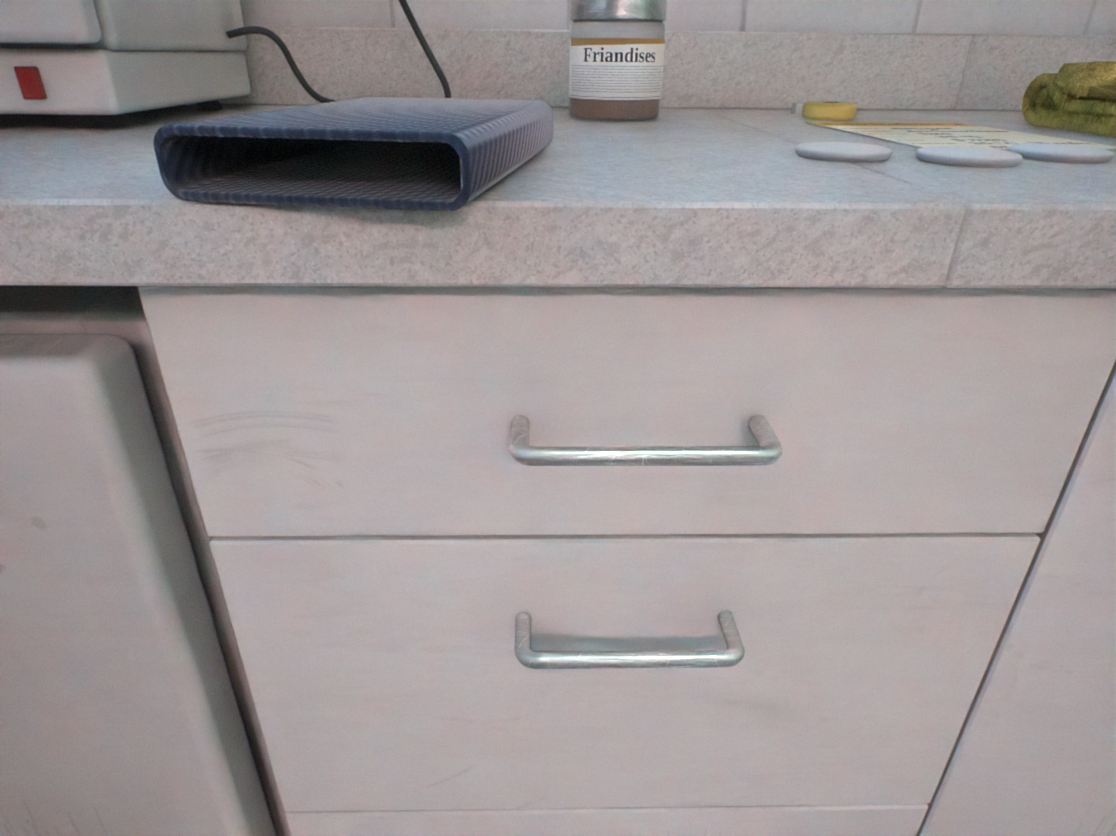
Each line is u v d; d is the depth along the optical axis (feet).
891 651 1.506
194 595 1.527
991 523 1.349
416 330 1.141
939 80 2.658
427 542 1.348
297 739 1.603
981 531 1.358
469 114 1.120
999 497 1.320
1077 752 1.677
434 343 1.153
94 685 1.509
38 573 1.363
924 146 1.602
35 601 1.396
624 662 1.328
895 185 1.140
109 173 1.180
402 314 1.128
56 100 1.717
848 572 1.400
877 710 1.594
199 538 1.589
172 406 1.198
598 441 1.246
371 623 1.440
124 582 1.377
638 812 1.755
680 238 1.013
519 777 1.682
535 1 2.566
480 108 1.241
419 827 1.767
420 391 1.193
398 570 1.376
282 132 0.905
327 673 1.505
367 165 1.198
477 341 1.152
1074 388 1.214
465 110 1.196
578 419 1.225
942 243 1.024
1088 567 1.406
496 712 1.573
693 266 1.033
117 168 1.230
